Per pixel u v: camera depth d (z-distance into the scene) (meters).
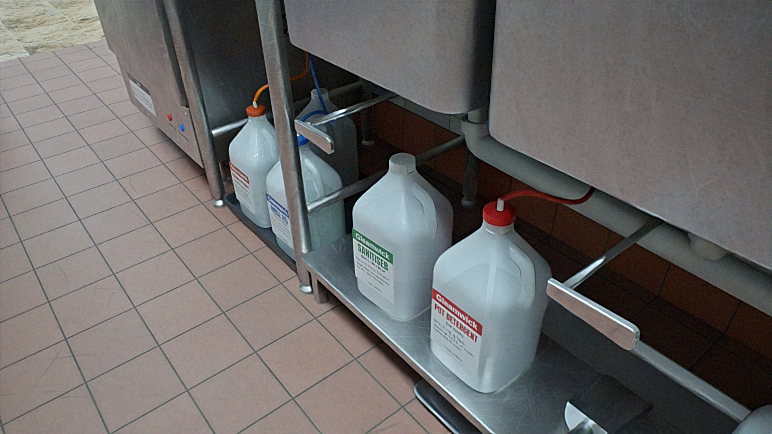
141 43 1.519
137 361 1.156
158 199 1.646
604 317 0.475
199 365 1.144
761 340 1.124
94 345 1.194
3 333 1.229
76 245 1.477
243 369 1.133
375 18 0.715
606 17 0.470
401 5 0.666
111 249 1.460
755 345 1.138
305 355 1.159
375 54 0.747
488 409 0.904
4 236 1.516
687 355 1.136
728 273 0.755
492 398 0.921
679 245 0.799
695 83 0.435
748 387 1.070
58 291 1.334
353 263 1.204
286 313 1.258
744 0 0.386
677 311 1.235
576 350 1.150
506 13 0.551
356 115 1.989
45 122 2.084
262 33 0.949
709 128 0.441
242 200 1.520
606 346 1.157
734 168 0.438
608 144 0.519
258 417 1.042
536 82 0.556
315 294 1.270
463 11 0.616
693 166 0.464
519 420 0.886
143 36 1.479
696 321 1.210
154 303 1.293
